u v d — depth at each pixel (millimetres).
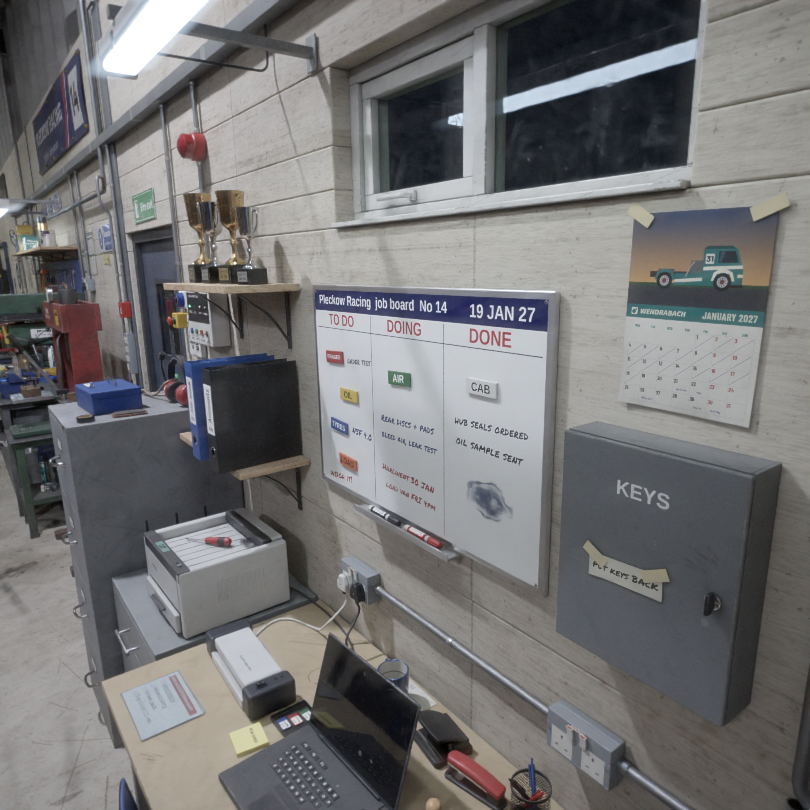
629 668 979
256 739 1460
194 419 1971
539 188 1160
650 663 945
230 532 2181
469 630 1456
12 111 6612
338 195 1646
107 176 3622
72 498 2267
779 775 901
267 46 1531
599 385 1050
